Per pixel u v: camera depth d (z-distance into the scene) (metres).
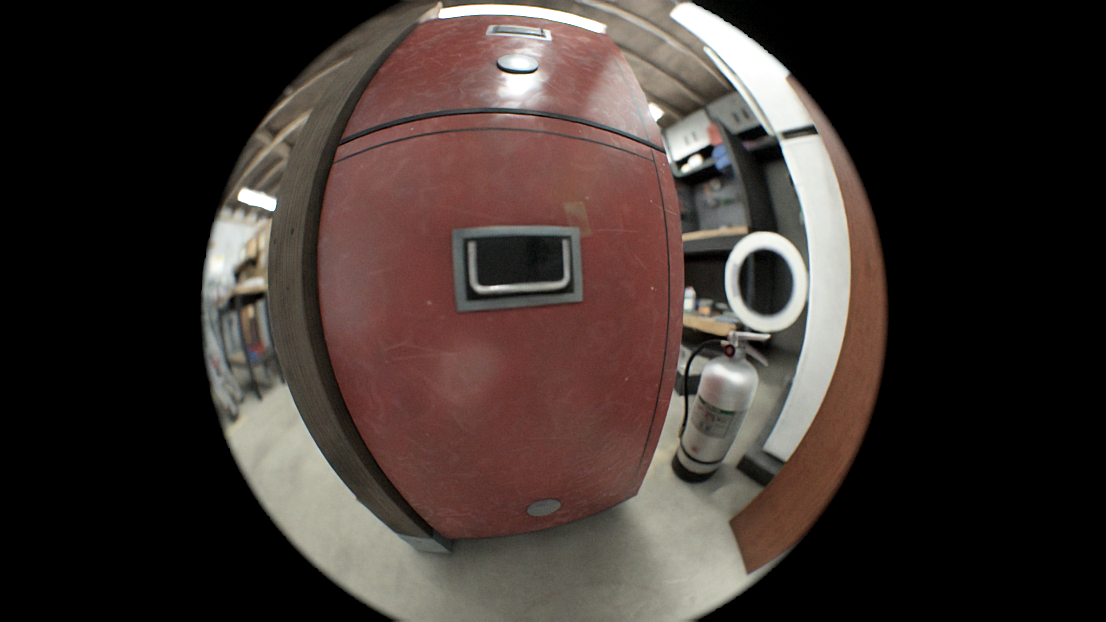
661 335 0.262
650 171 0.222
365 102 0.091
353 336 0.154
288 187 0.068
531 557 0.234
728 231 0.848
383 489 0.161
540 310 0.207
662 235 0.239
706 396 0.385
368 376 0.163
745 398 0.296
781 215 0.779
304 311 0.114
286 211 0.078
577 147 0.190
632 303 0.238
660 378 0.276
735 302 0.835
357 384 0.159
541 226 0.193
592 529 0.312
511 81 0.149
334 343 0.146
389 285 0.162
